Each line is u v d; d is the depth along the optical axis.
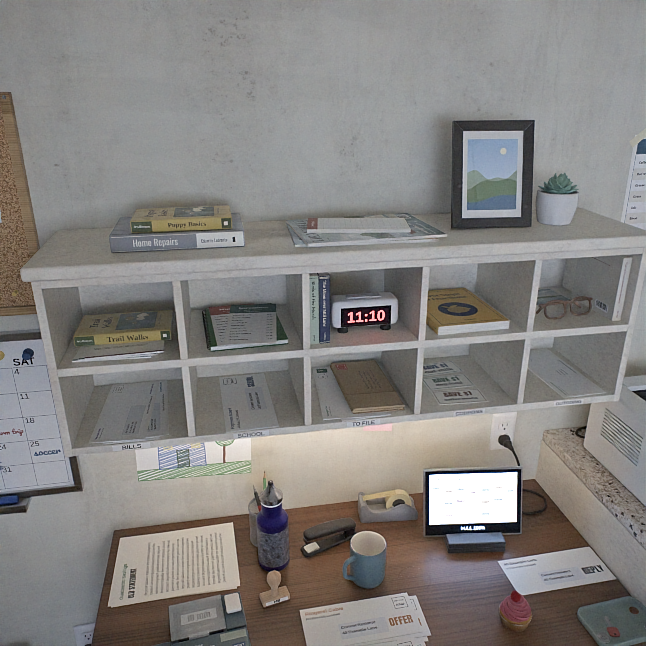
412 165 1.334
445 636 1.245
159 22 1.144
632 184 1.447
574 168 1.406
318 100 1.248
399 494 1.559
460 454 1.657
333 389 1.353
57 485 1.455
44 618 1.609
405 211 1.370
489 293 1.386
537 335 1.237
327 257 1.078
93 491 1.493
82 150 1.202
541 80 1.316
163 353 1.141
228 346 1.153
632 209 1.472
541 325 1.263
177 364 1.118
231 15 1.162
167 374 1.400
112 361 1.110
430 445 1.627
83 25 1.124
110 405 1.287
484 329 1.237
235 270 1.062
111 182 1.234
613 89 1.352
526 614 1.246
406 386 1.294
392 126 1.295
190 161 1.247
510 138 1.220
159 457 1.490
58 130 1.181
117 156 1.218
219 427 1.212
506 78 1.301
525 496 1.659
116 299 1.314
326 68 1.228
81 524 1.522
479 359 1.467
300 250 1.090
